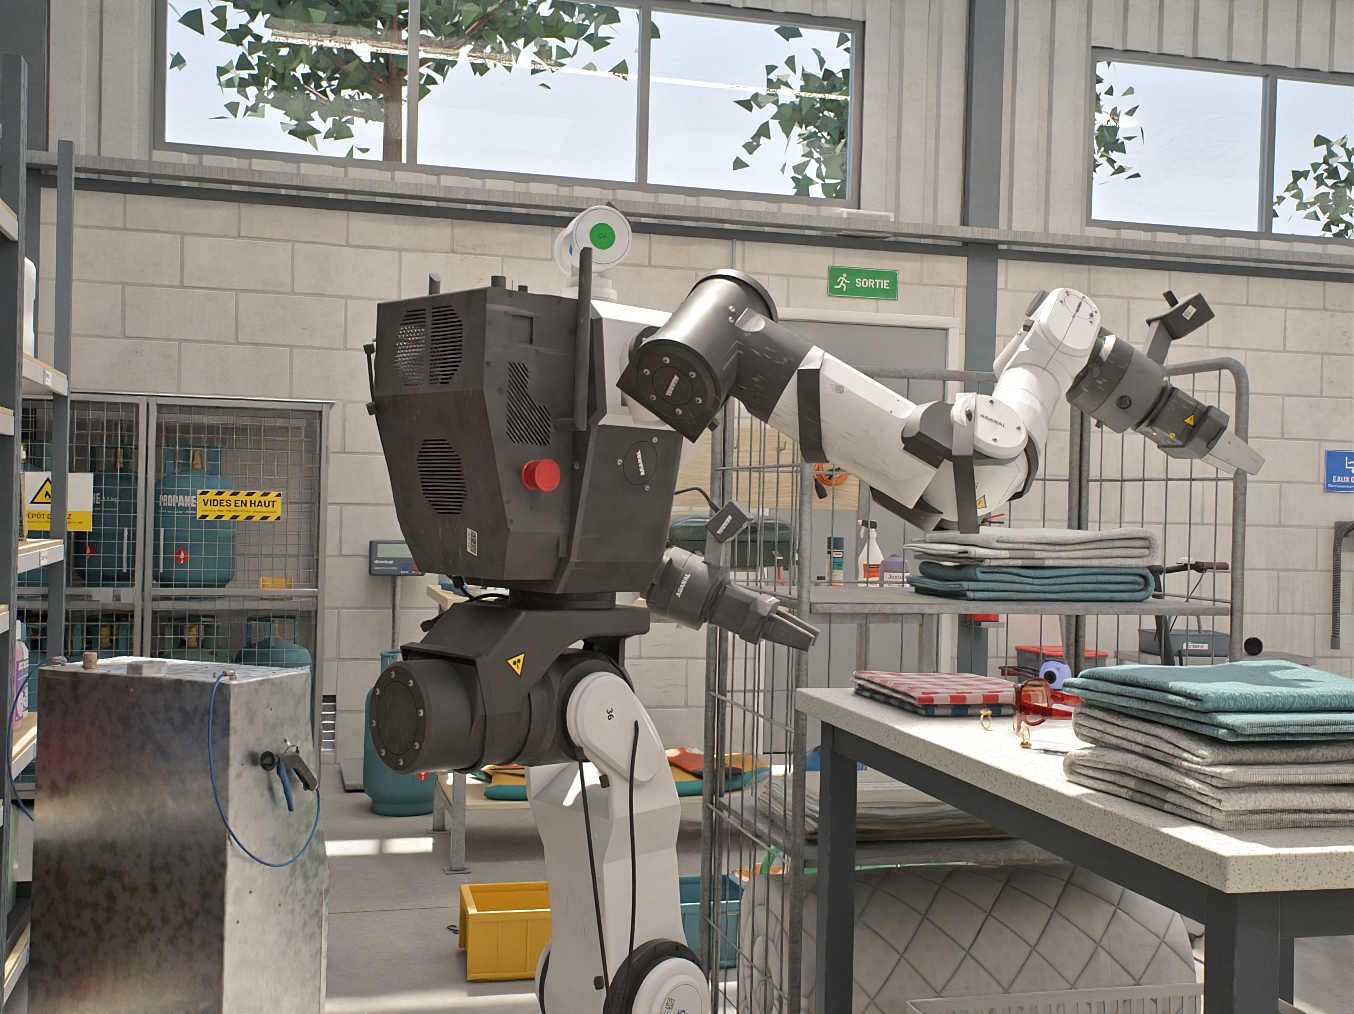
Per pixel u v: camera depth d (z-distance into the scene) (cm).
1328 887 123.0
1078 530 273.6
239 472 628.0
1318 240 773.8
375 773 537.3
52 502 378.1
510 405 144.0
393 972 363.4
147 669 273.6
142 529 543.5
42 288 607.5
